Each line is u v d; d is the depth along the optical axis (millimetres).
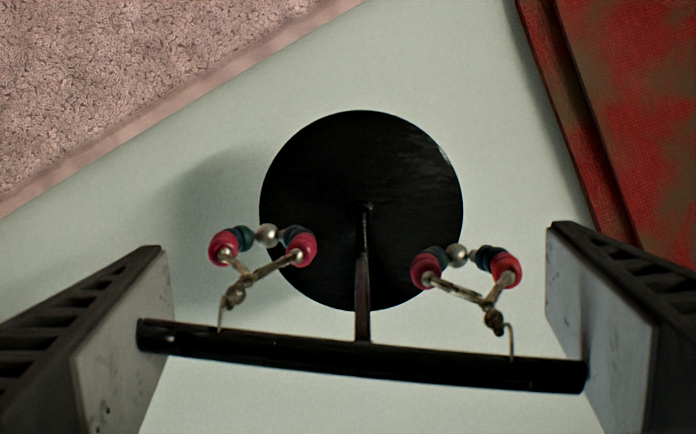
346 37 281
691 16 263
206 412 302
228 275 294
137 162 289
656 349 89
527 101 283
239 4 276
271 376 299
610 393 104
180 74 280
